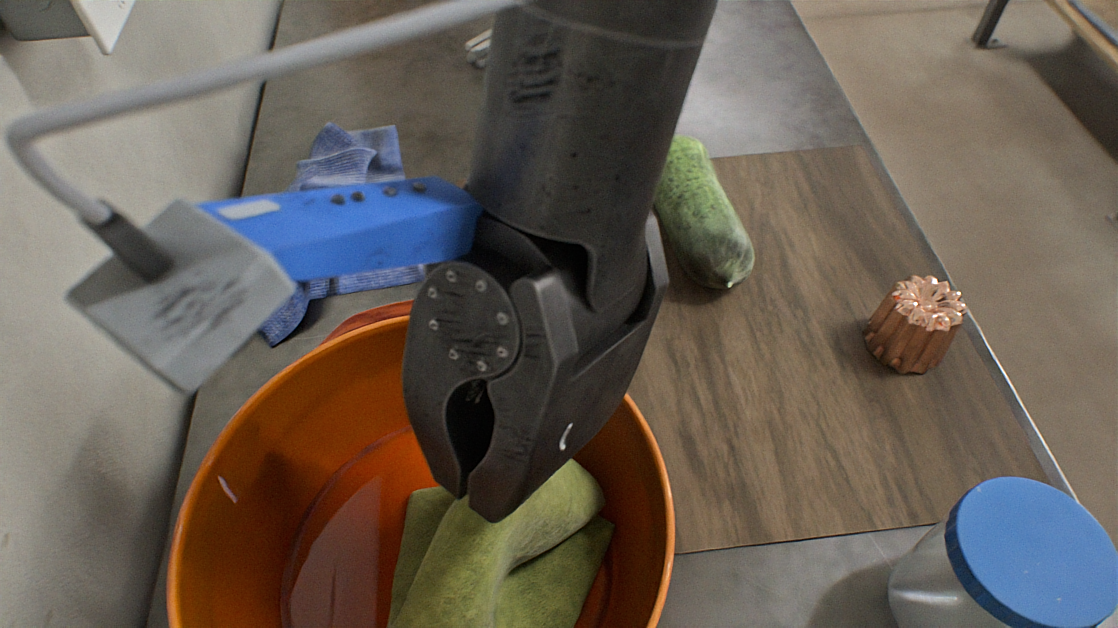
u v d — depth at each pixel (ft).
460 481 0.977
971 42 7.359
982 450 1.500
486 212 0.821
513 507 0.927
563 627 1.268
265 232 0.587
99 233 0.498
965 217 5.899
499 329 0.787
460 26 2.498
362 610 1.311
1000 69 7.103
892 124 6.623
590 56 0.651
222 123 2.099
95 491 1.321
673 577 1.359
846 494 1.447
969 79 7.013
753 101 2.222
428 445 0.969
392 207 0.709
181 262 0.552
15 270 1.166
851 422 1.544
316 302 1.772
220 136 2.074
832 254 1.833
